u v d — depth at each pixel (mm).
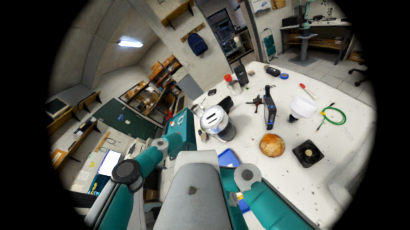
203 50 1270
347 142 97
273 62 1662
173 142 72
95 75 913
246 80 562
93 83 977
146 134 2108
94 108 1013
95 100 1071
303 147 188
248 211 165
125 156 1188
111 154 953
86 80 850
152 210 225
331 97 187
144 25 1366
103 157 863
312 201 95
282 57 1571
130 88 2210
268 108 215
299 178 154
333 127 148
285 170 195
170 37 1104
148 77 3509
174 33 1077
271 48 1490
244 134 374
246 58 2631
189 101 2947
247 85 571
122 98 1825
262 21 1115
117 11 488
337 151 112
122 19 602
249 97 493
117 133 1342
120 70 2030
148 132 2211
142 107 2330
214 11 2398
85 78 818
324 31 629
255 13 1002
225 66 1742
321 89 231
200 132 534
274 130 299
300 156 180
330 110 175
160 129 2743
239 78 538
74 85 657
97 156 774
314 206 84
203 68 1671
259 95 447
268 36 1317
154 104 2315
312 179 128
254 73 610
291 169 185
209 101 725
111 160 902
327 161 122
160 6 627
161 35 1035
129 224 71
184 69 1696
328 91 204
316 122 200
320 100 219
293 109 219
